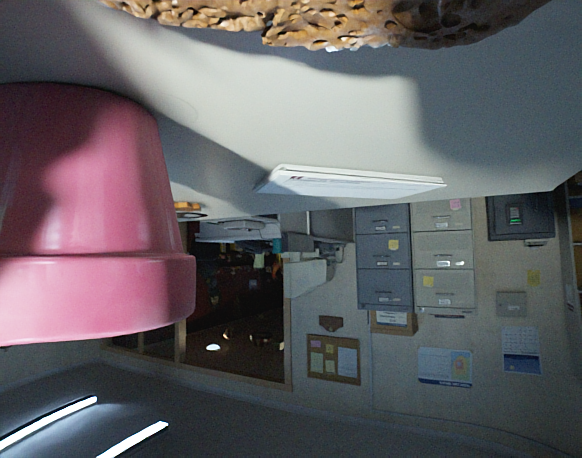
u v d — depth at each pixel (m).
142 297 0.162
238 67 0.164
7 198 0.148
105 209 0.163
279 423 3.561
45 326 0.136
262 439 3.224
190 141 0.268
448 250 2.665
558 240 2.804
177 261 0.185
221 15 0.108
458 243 2.633
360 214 3.024
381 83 0.181
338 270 3.752
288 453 2.967
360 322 3.596
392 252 2.870
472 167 0.363
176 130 0.245
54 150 0.157
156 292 0.169
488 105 0.206
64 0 0.116
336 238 3.166
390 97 0.198
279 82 0.179
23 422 3.629
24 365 4.676
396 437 3.178
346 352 3.634
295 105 0.207
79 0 0.116
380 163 0.343
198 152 0.297
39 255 0.142
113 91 0.182
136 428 3.373
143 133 0.195
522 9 0.101
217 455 2.925
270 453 2.969
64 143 0.160
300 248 2.270
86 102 0.170
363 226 3.004
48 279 0.138
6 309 0.133
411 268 2.799
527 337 2.860
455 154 0.314
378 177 0.380
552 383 2.763
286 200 0.563
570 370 2.720
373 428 3.381
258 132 0.251
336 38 0.116
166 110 0.210
